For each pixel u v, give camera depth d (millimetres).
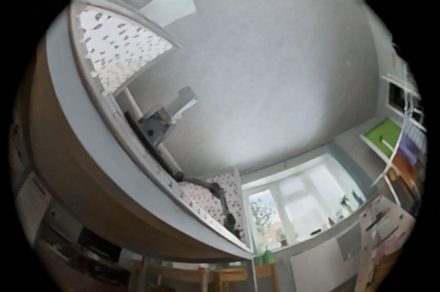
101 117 107
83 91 78
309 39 920
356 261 330
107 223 376
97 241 751
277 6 696
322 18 615
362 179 903
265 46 1088
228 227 626
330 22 604
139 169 155
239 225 949
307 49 1021
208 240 259
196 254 615
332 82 1240
